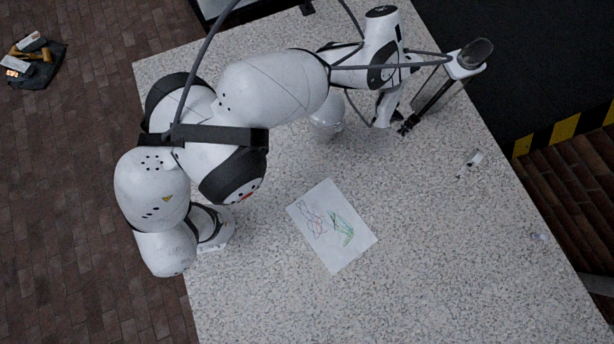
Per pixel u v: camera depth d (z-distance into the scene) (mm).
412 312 804
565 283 808
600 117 848
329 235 869
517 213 865
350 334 796
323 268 845
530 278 815
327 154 940
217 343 803
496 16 1261
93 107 1956
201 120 320
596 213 985
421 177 906
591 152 920
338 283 832
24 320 1606
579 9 956
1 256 1710
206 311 827
